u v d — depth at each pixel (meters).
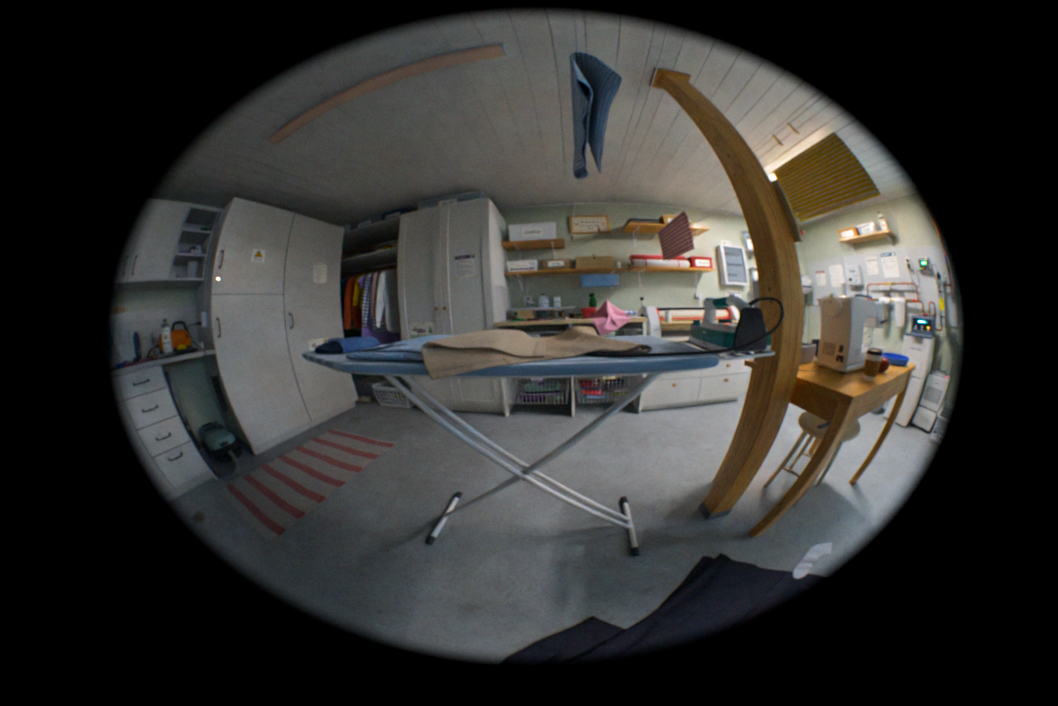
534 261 2.013
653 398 1.717
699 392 1.671
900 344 0.563
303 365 1.390
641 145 1.011
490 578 0.375
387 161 1.037
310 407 1.381
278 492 0.554
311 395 1.419
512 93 0.556
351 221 1.885
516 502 0.841
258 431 0.859
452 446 1.364
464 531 0.631
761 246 0.456
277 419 1.050
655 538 0.522
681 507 0.672
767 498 0.532
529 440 1.451
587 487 0.930
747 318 0.367
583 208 2.084
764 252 0.451
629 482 0.928
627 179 1.531
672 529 0.550
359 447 1.221
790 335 0.435
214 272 0.610
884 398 0.233
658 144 0.965
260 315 1.024
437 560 0.441
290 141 0.440
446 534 0.600
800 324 0.426
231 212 0.566
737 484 0.511
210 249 0.595
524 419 1.790
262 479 0.590
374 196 1.498
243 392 0.835
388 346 0.632
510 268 2.041
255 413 0.885
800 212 0.525
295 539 0.300
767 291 0.477
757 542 0.306
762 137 0.537
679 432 1.354
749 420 0.538
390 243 1.896
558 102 0.641
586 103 0.268
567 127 0.883
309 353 0.569
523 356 0.405
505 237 2.159
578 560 0.466
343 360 0.448
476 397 1.867
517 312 2.074
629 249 2.108
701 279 2.069
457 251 1.705
